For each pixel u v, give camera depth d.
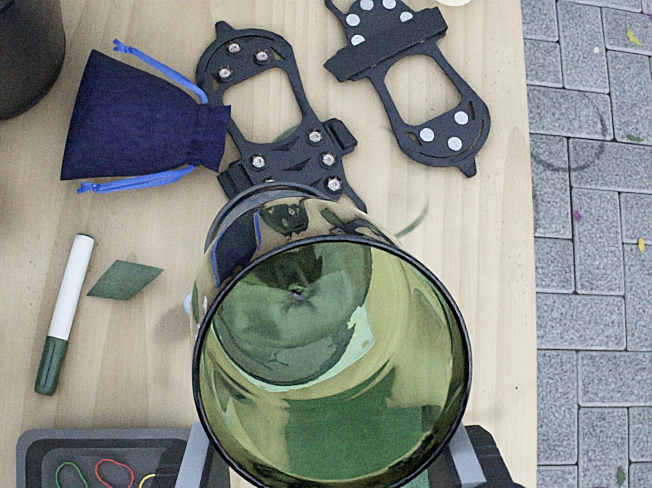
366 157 0.669
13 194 0.626
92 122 0.591
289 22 0.691
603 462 1.376
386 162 0.670
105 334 0.609
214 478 0.161
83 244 0.607
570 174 1.506
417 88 0.690
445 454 0.157
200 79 0.662
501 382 0.636
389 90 0.686
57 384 0.595
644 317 1.452
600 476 1.369
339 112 0.676
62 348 0.589
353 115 0.677
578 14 1.595
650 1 1.631
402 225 0.658
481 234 0.664
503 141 0.687
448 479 0.152
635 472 1.377
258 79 0.675
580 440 1.383
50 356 0.580
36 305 0.608
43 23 0.540
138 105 0.599
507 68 0.706
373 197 0.661
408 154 0.664
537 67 1.550
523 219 0.672
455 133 0.674
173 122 0.606
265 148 0.652
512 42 0.713
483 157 0.681
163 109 0.604
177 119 0.609
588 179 1.504
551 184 1.493
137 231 0.631
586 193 1.497
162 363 0.609
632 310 1.452
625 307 1.456
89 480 0.579
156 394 0.603
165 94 0.610
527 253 0.665
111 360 0.605
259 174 0.646
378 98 0.683
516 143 0.689
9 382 0.591
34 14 0.512
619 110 1.552
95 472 0.577
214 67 0.667
